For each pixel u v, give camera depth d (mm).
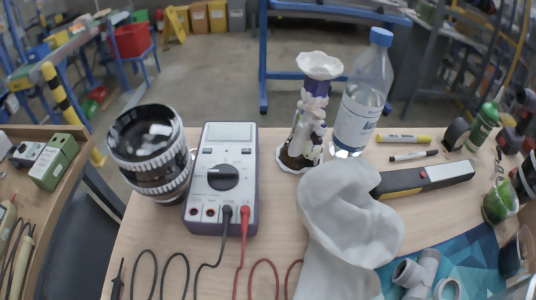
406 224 243
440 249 196
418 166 318
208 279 218
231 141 325
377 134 371
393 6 1117
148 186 216
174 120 234
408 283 160
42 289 277
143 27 1908
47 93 2368
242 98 1944
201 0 3404
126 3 3366
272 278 217
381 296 175
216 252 245
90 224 520
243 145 319
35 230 265
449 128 324
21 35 1216
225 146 318
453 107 1785
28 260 210
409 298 144
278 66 2392
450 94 1423
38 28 2625
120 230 261
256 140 323
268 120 1710
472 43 1076
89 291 424
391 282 185
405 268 170
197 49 2877
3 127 459
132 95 2085
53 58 1148
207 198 255
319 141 303
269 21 3634
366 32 3553
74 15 3110
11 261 192
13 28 1068
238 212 240
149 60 2727
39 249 245
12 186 333
